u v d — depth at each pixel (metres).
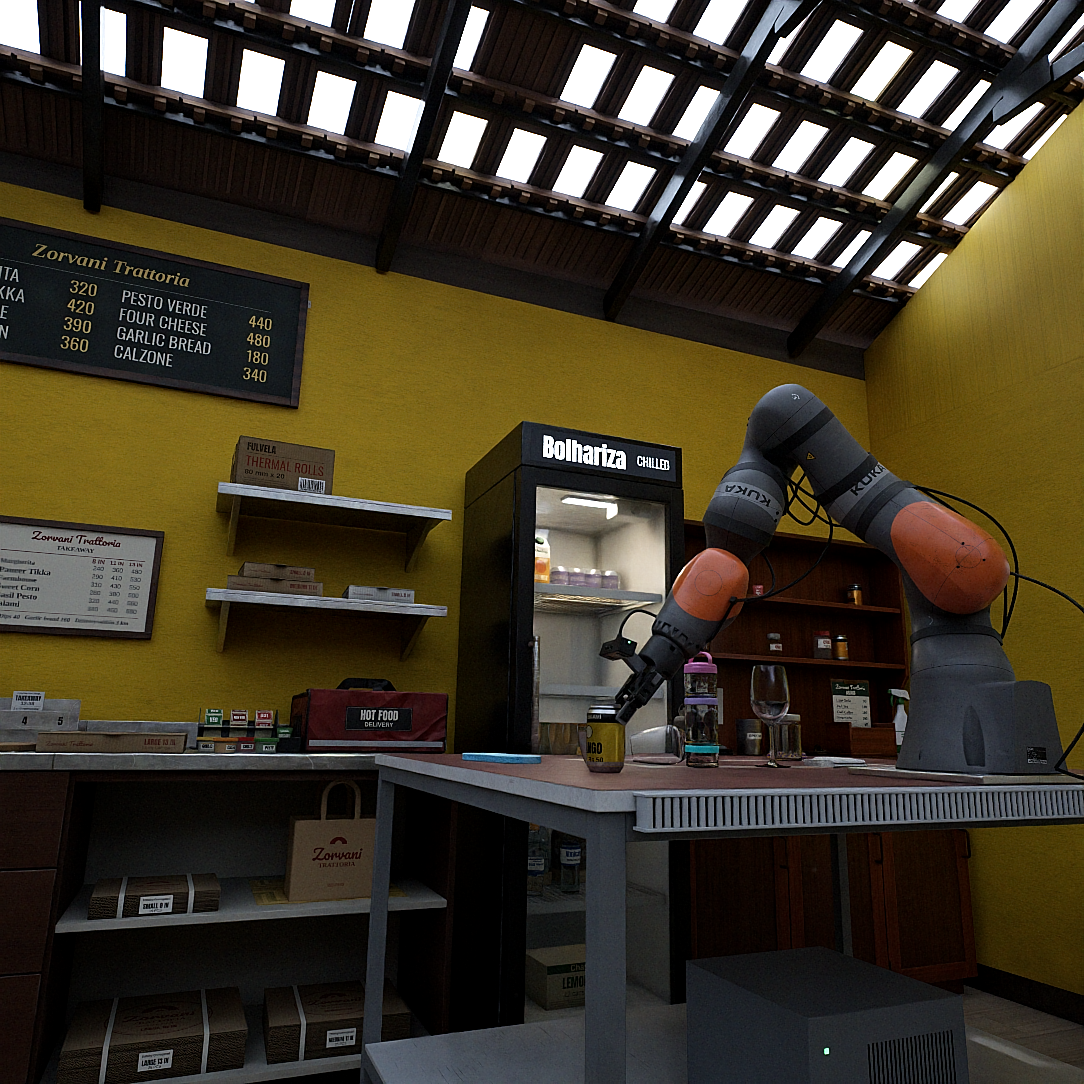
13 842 1.939
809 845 2.994
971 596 1.412
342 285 3.171
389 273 3.259
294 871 2.270
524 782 1.199
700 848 2.818
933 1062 1.487
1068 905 2.963
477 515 2.981
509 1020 2.251
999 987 3.169
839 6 2.794
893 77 3.095
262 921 2.615
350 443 3.062
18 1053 1.866
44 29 2.512
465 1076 1.799
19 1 2.457
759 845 2.912
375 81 2.781
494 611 2.695
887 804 1.124
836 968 1.707
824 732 3.615
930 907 3.155
